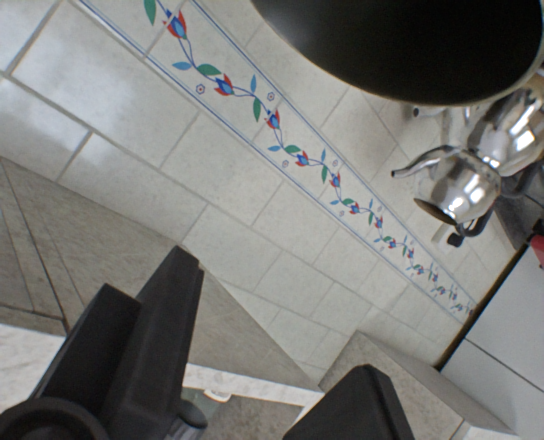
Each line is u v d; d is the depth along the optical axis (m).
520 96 0.619
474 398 1.425
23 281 0.256
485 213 0.743
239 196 0.689
